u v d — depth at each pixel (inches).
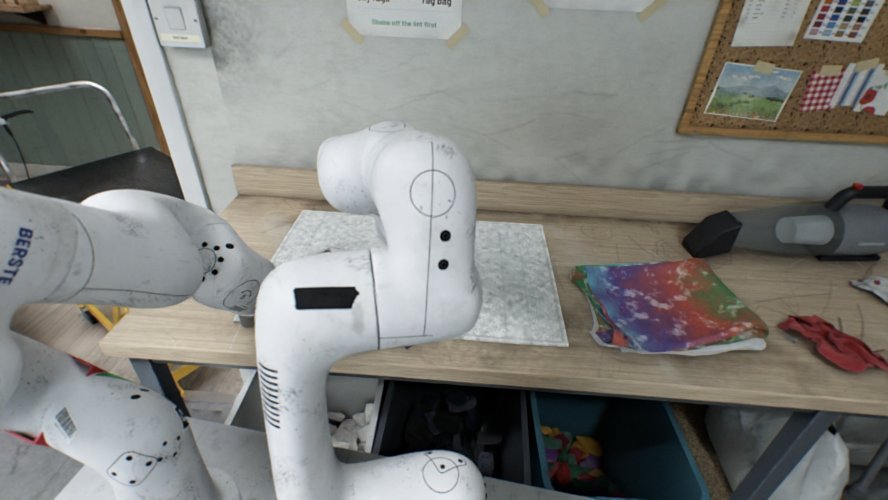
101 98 101.50
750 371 26.25
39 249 11.94
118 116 70.50
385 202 12.78
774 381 25.71
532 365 26.00
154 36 34.31
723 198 38.54
